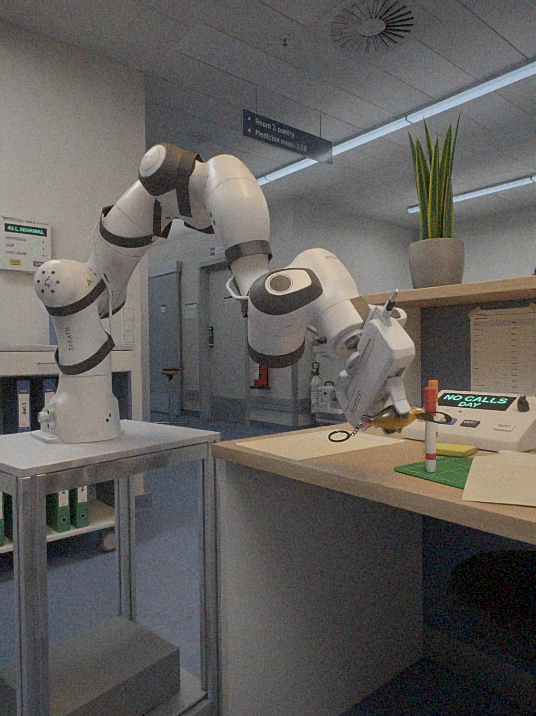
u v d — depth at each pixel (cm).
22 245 253.3
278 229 574.5
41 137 263.0
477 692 139.2
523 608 75.1
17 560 86.0
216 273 692.5
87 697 102.3
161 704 114.5
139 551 240.4
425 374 152.9
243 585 110.8
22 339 257.7
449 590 85.5
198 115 355.0
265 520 114.7
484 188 519.6
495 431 97.2
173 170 93.5
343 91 324.4
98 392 110.0
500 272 623.9
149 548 243.9
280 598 117.8
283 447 101.5
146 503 302.0
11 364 207.6
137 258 110.5
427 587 154.0
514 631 71.3
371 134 377.2
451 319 146.0
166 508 305.7
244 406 650.2
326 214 590.4
